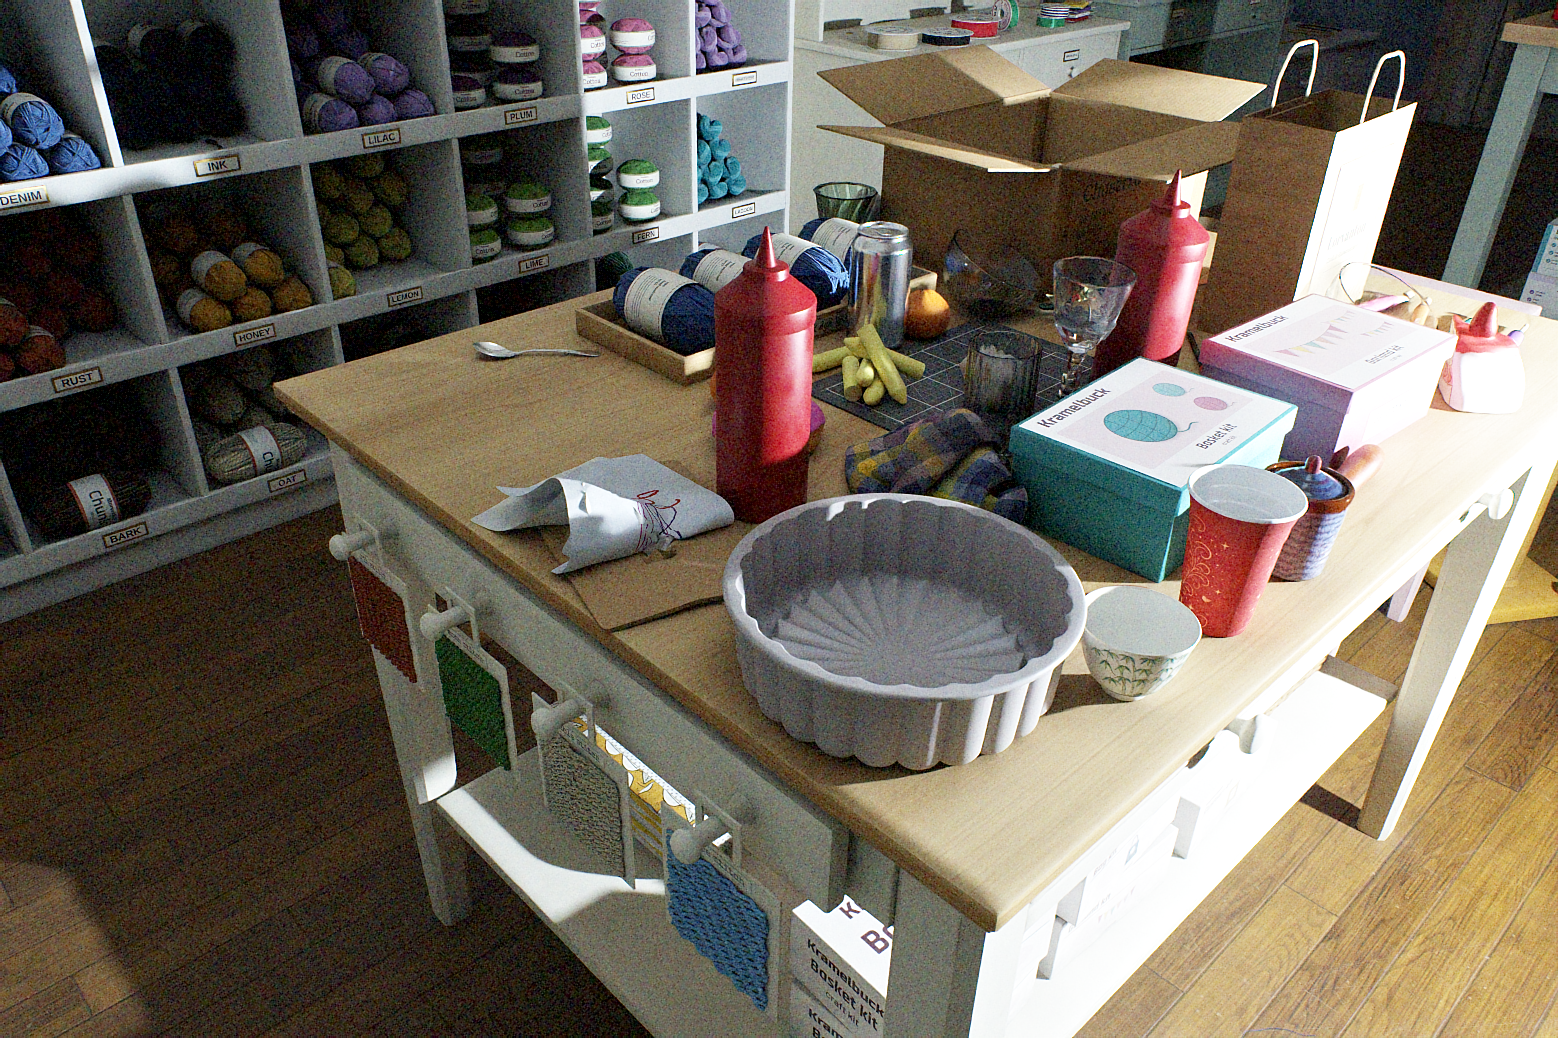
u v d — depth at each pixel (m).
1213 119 1.581
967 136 1.640
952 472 0.987
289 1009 1.472
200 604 2.204
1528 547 2.245
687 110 2.755
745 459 0.956
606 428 1.131
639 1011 1.206
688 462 1.076
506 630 1.008
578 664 0.929
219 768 1.834
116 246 2.120
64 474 2.314
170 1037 1.436
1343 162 1.235
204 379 2.416
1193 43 4.114
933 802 0.713
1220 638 0.860
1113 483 0.910
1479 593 1.506
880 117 1.527
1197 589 0.848
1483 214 2.886
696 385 1.218
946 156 1.314
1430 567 2.329
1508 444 1.136
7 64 1.982
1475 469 1.092
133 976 1.509
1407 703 1.634
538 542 0.955
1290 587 0.919
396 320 2.825
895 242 1.234
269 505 2.418
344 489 1.244
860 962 1.057
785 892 1.340
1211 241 1.660
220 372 2.448
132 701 1.966
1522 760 1.904
